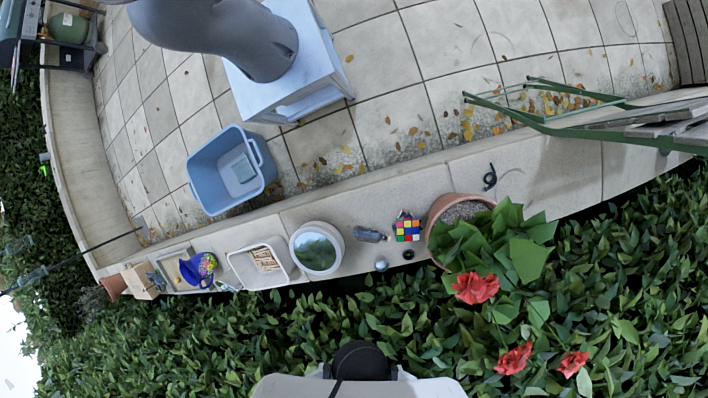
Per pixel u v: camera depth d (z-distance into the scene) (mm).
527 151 443
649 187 710
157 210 1382
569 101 817
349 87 797
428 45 859
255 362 539
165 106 1112
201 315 919
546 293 422
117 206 1413
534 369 248
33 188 738
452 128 954
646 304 270
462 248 231
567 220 879
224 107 1066
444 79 895
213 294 1389
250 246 520
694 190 357
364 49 901
